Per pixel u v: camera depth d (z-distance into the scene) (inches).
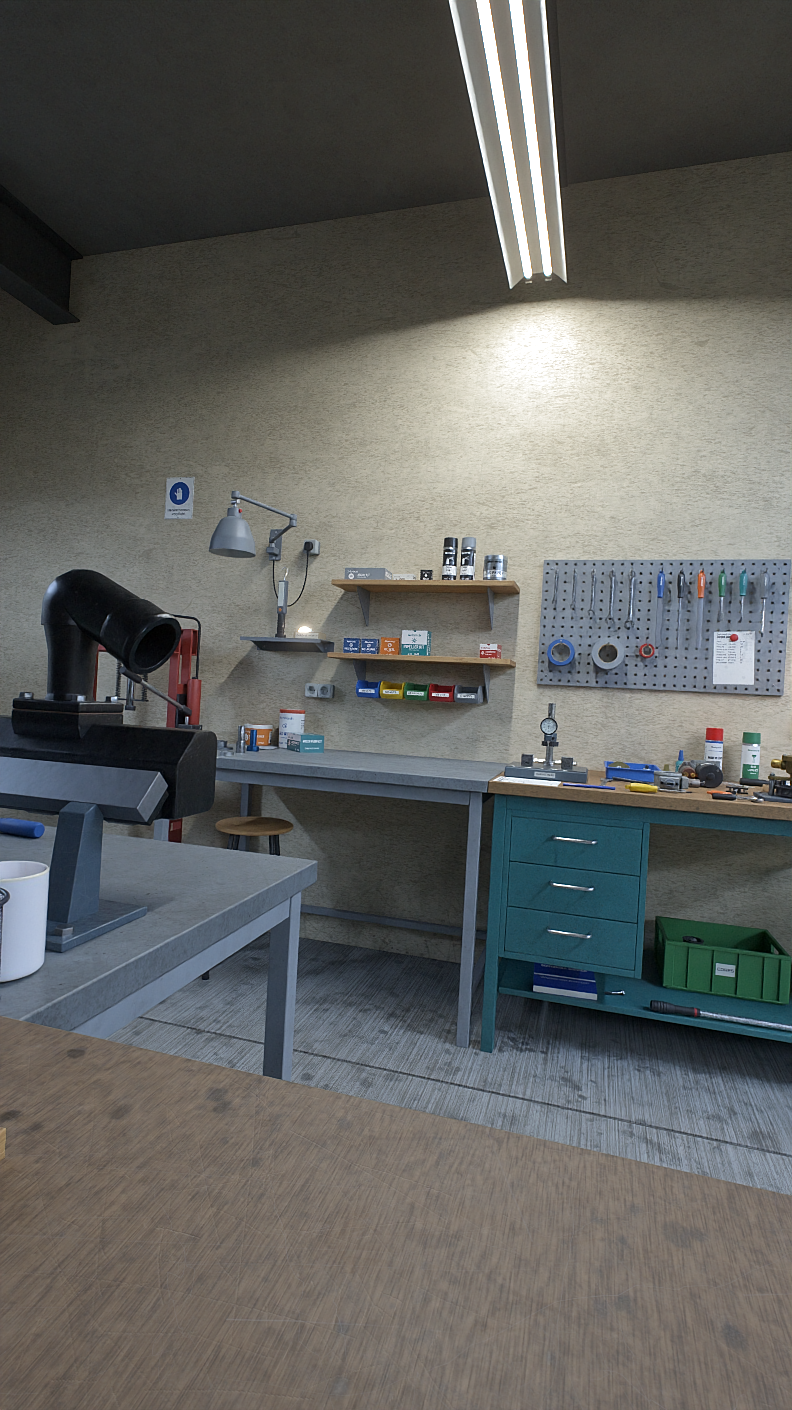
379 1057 86.92
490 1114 76.19
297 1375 10.16
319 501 128.00
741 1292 12.06
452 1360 10.52
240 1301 11.33
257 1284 11.67
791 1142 74.17
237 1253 12.29
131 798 33.94
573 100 100.11
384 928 123.51
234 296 133.46
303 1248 12.48
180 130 109.49
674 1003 90.30
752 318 108.05
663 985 94.77
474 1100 78.69
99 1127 15.55
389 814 123.51
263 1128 15.84
